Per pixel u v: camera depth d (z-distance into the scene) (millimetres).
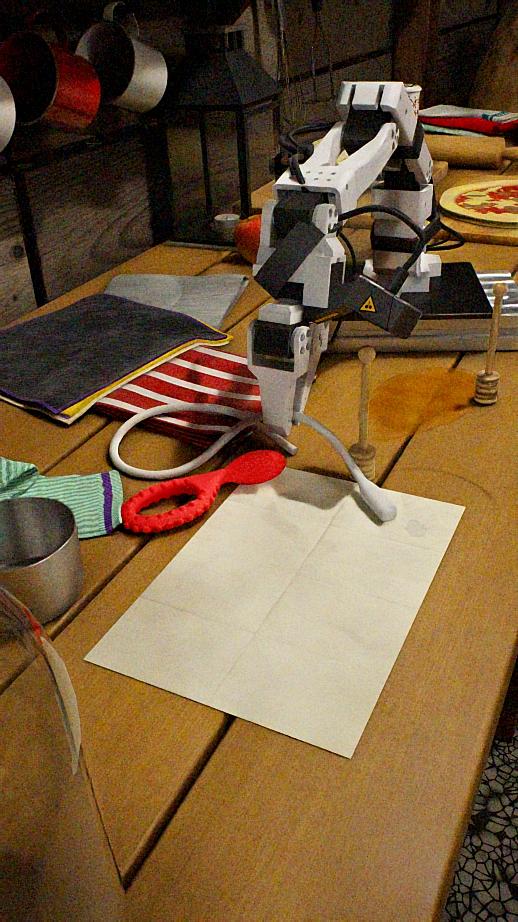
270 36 1397
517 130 1784
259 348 577
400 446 657
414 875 346
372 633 471
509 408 699
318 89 1619
